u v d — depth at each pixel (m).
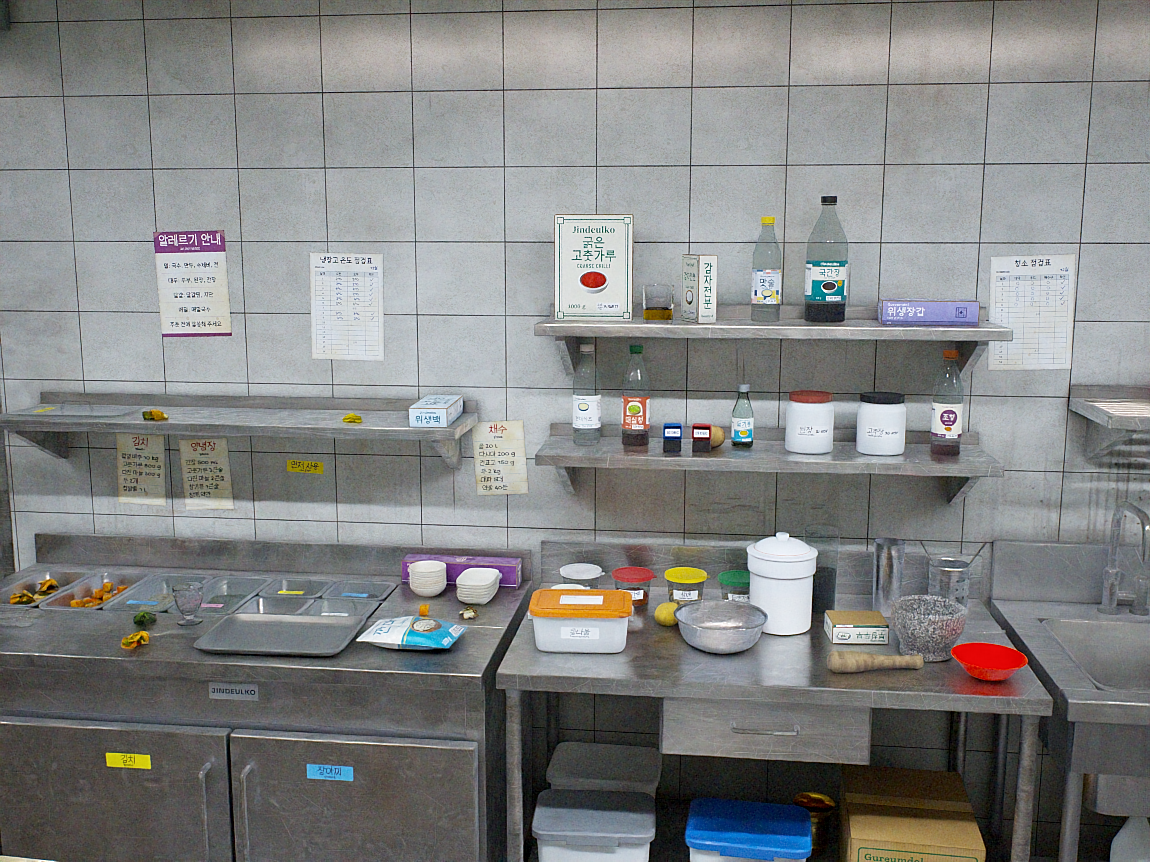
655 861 2.929
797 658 2.592
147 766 2.619
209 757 2.596
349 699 2.580
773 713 2.475
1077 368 2.922
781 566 2.700
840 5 2.847
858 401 3.003
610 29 2.923
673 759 3.233
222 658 2.587
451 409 2.923
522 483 3.150
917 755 3.144
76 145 3.146
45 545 3.334
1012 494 2.995
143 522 3.309
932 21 2.827
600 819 2.754
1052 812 3.125
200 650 2.637
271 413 3.100
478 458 3.154
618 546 3.115
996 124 2.849
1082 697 2.374
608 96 2.951
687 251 2.993
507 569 3.089
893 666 2.509
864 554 3.037
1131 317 2.886
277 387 3.192
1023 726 2.407
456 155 3.024
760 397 3.033
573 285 2.861
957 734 3.058
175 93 3.088
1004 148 2.856
